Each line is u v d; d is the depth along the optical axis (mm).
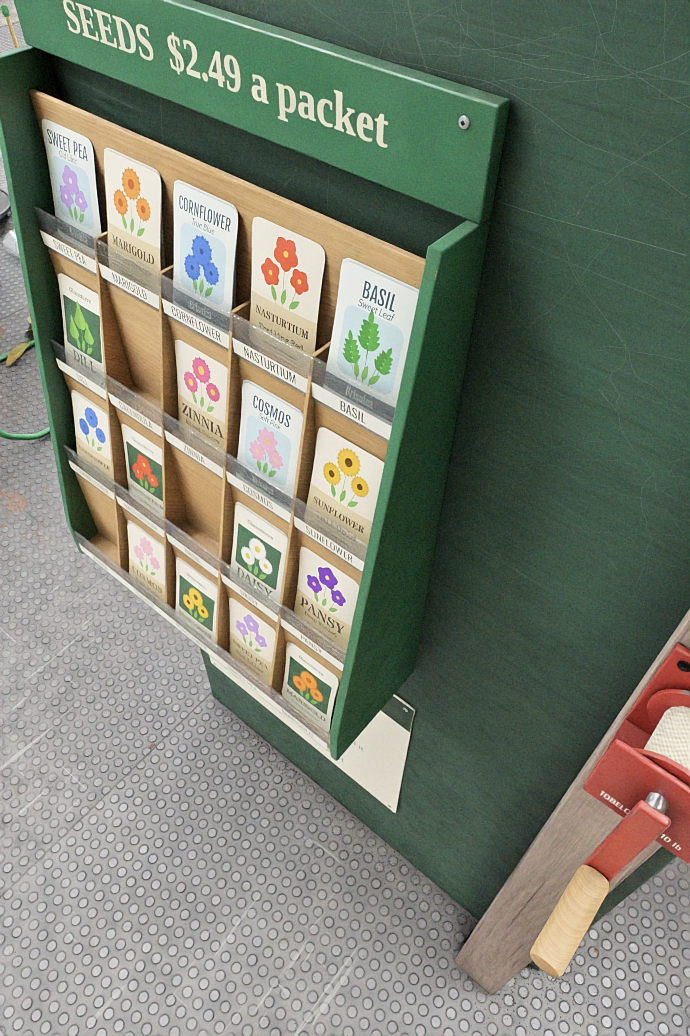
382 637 795
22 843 1562
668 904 1505
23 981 1402
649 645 658
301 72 512
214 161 647
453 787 1149
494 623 798
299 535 756
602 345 506
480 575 762
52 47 672
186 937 1454
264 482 749
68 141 710
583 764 854
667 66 382
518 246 502
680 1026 1373
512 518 675
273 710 1511
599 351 510
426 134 478
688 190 411
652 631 645
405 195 537
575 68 411
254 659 938
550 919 547
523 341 547
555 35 408
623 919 1486
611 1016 1381
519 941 1096
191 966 1422
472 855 1276
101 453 934
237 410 734
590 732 805
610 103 411
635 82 396
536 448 604
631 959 1441
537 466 615
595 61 403
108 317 794
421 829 1369
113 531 1055
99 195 737
